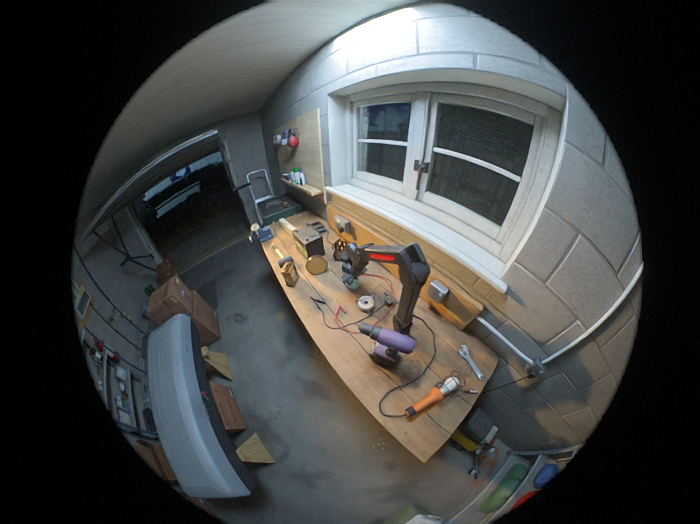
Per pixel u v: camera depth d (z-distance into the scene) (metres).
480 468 0.459
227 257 2.515
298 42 0.266
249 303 1.845
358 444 0.866
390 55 0.269
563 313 0.267
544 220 0.270
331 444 0.859
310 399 1.145
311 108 0.809
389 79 0.408
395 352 0.530
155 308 0.756
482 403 0.760
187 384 0.521
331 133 0.857
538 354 0.376
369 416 1.051
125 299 0.845
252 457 0.521
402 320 0.604
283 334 1.589
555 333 0.300
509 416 0.538
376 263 1.051
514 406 0.503
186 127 0.812
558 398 0.227
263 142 2.081
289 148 1.350
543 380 0.340
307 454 0.767
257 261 2.417
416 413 0.428
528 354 0.424
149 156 0.697
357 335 0.715
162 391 0.367
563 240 0.229
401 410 0.476
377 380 0.570
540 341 0.367
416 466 0.664
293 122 1.043
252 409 0.990
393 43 0.209
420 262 0.475
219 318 1.646
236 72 0.364
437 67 0.221
